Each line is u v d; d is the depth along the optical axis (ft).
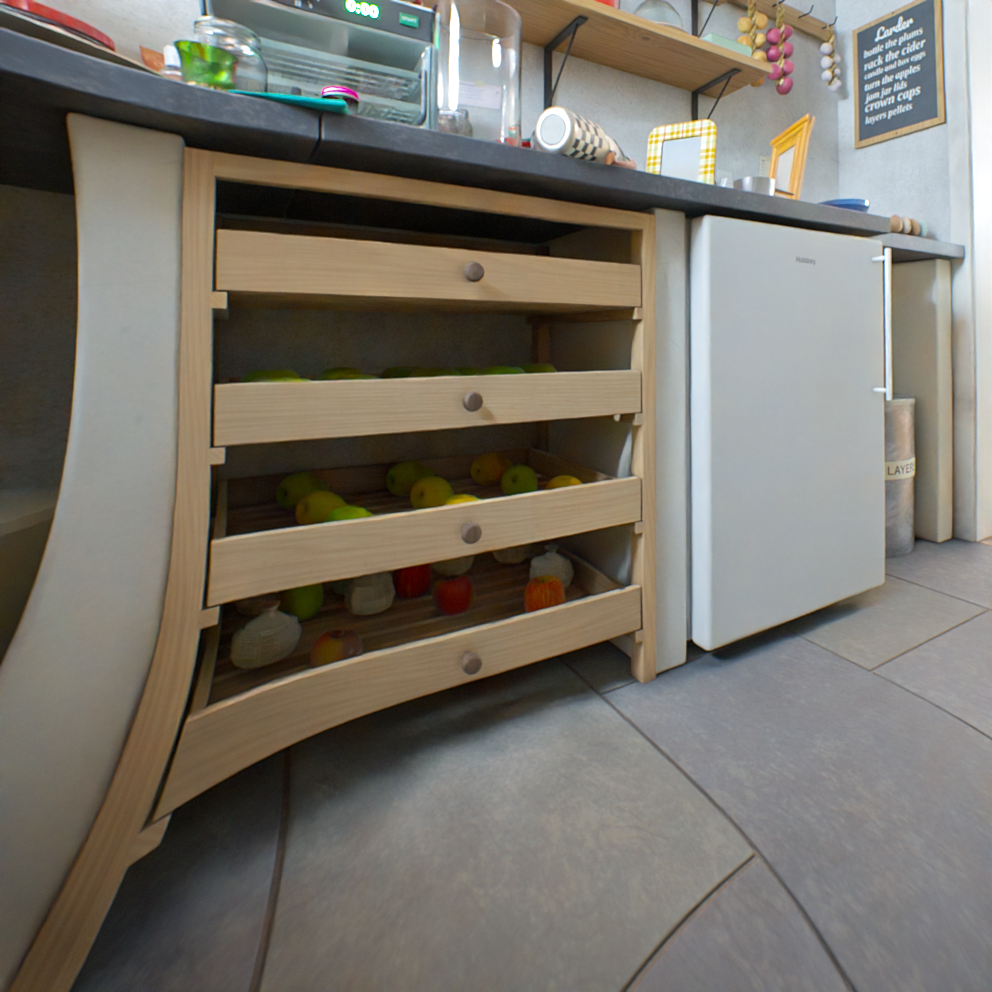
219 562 2.401
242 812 2.745
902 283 6.334
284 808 2.727
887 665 3.703
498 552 4.419
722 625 3.693
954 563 5.409
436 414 2.895
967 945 2.268
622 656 3.846
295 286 2.575
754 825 2.502
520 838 2.449
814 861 2.382
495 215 4.003
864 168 7.167
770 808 2.583
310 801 2.718
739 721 3.161
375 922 2.267
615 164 3.424
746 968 2.098
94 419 2.246
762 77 5.819
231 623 3.520
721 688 3.476
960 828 2.598
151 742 2.336
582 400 3.338
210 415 2.397
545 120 3.108
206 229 2.399
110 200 2.280
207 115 2.276
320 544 2.603
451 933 2.197
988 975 2.227
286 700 2.524
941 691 3.431
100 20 3.690
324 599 3.823
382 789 2.721
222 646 3.302
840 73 7.460
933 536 6.000
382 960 2.183
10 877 2.280
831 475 4.291
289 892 2.417
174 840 2.728
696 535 3.727
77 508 2.233
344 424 2.671
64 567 2.229
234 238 2.452
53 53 2.107
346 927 2.277
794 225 4.350
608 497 3.420
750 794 2.653
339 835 2.551
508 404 3.097
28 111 2.354
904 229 6.013
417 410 2.847
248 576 2.452
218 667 3.090
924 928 2.270
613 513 3.436
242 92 2.354
